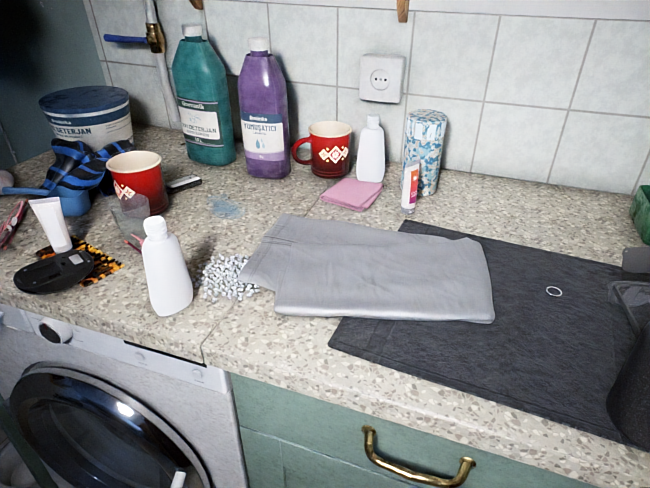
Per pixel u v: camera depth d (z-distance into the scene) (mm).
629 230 786
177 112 1129
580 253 729
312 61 960
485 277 635
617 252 732
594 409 486
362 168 916
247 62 832
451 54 863
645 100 800
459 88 890
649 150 838
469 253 675
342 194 866
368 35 895
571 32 784
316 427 650
